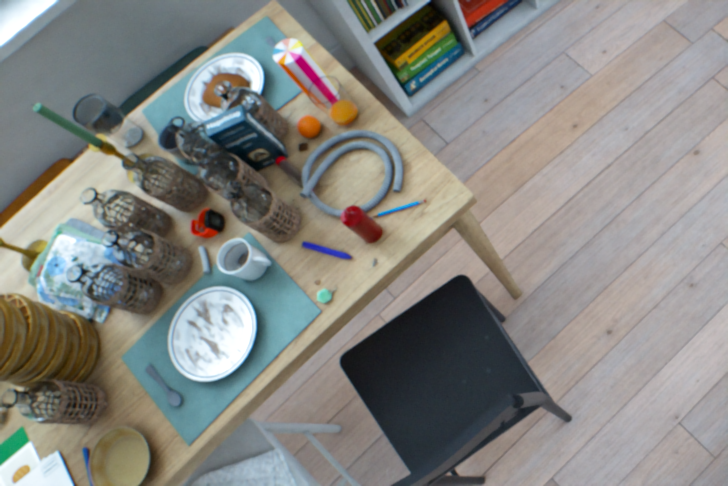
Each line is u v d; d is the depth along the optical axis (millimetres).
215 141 955
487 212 1872
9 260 1030
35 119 1288
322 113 1112
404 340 1312
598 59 2014
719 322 1808
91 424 963
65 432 958
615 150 1932
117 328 1004
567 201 1887
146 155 1080
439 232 1079
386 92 1895
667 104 1978
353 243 1051
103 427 963
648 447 1719
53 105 1300
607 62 2012
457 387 1291
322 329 1014
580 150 1929
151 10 1330
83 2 1192
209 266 1036
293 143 1096
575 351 1777
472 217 1179
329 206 1067
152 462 952
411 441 1262
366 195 1074
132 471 944
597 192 1896
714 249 1863
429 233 1059
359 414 1718
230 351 994
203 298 1004
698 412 1745
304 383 1737
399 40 1762
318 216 1062
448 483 1372
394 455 1694
